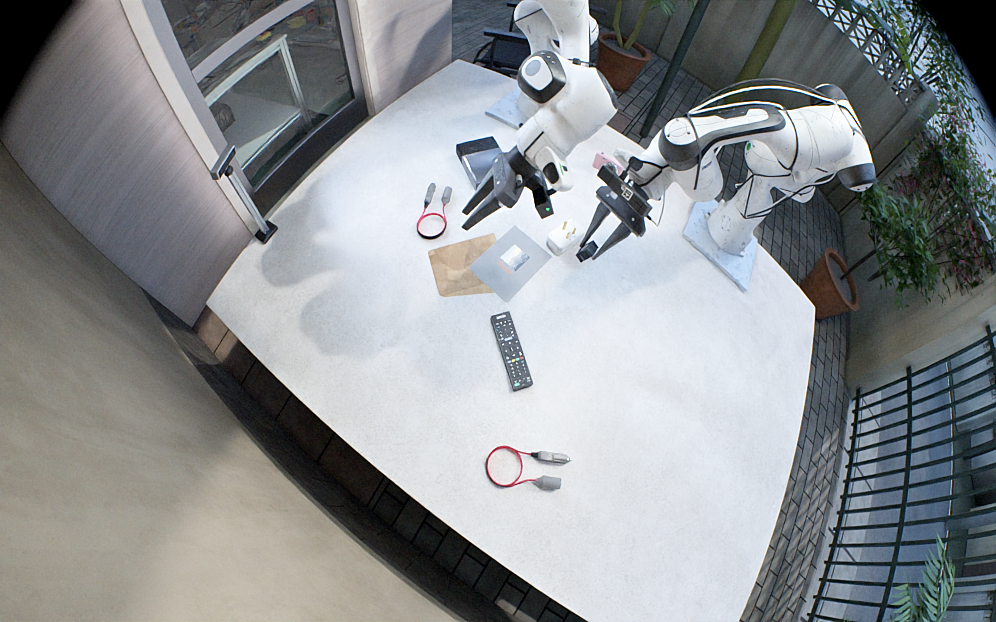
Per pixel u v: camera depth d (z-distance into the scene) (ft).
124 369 1.514
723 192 6.751
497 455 2.546
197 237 4.170
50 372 0.657
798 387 2.936
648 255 3.018
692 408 2.751
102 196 1.985
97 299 1.627
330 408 2.508
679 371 2.805
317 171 2.946
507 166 1.761
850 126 0.934
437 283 2.761
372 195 2.911
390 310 2.694
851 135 0.905
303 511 2.633
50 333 0.741
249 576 1.280
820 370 6.026
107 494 0.747
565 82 1.361
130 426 1.206
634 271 2.961
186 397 2.331
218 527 1.376
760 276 3.167
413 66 6.026
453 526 2.425
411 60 5.829
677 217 3.176
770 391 2.878
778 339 3.020
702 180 1.656
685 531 2.545
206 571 1.036
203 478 1.617
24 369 0.447
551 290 2.839
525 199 3.018
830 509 5.383
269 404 4.909
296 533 2.145
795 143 1.168
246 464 2.427
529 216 2.979
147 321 2.726
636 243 3.033
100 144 1.489
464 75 3.423
